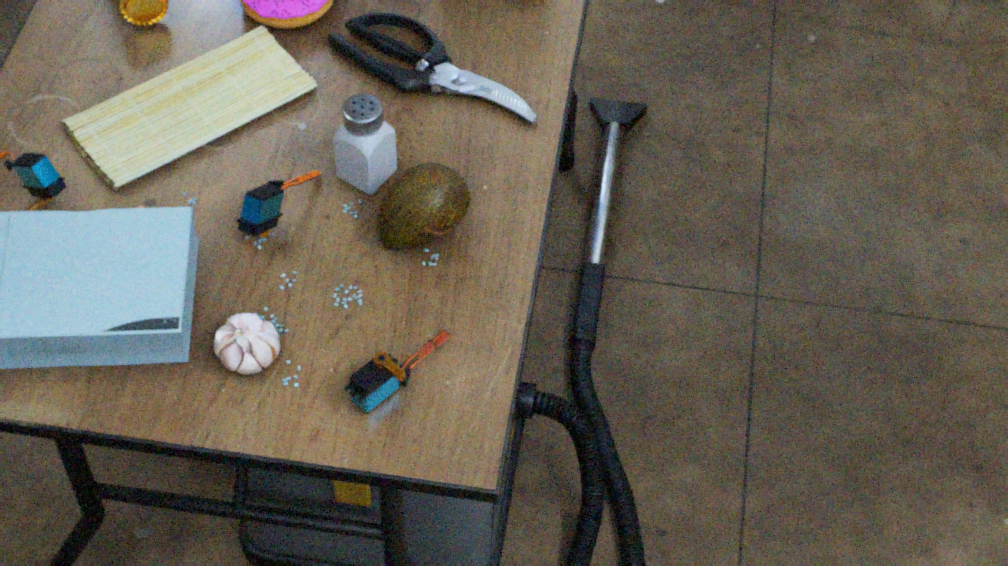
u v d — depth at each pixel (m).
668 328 2.358
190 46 1.655
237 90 1.599
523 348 1.412
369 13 1.669
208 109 1.582
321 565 1.992
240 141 1.568
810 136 2.625
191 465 2.183
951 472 2.206
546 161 1.560
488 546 1.956
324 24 1.682
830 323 2.371
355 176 1.515
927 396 2.289
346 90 1.618
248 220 1.449
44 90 1.607
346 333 1.417
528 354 2.320
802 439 2.236
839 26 2.803
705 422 2.250
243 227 1.453
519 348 1.411
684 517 2.149
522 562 2.098
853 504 2.169
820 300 2.399
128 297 1.376
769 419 2.256
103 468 2.176
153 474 2.172
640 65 2.725
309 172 1.528
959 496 2.181
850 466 2.209
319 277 1.458
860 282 2.424
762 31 2.790
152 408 1.360
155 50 1.649
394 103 1.607
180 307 1.369
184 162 1.547
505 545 2.114
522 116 1.589
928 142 2.622
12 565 2.077
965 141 2.626
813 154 2.598
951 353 2.341
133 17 1.659
